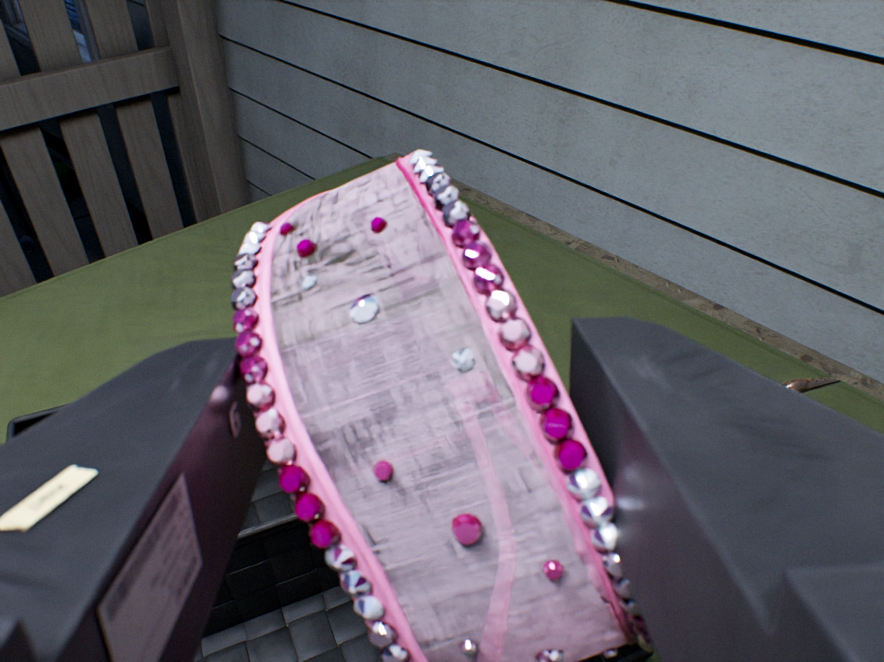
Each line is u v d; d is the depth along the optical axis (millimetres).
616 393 92
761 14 622
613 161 824
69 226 1509
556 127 868
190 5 1348
